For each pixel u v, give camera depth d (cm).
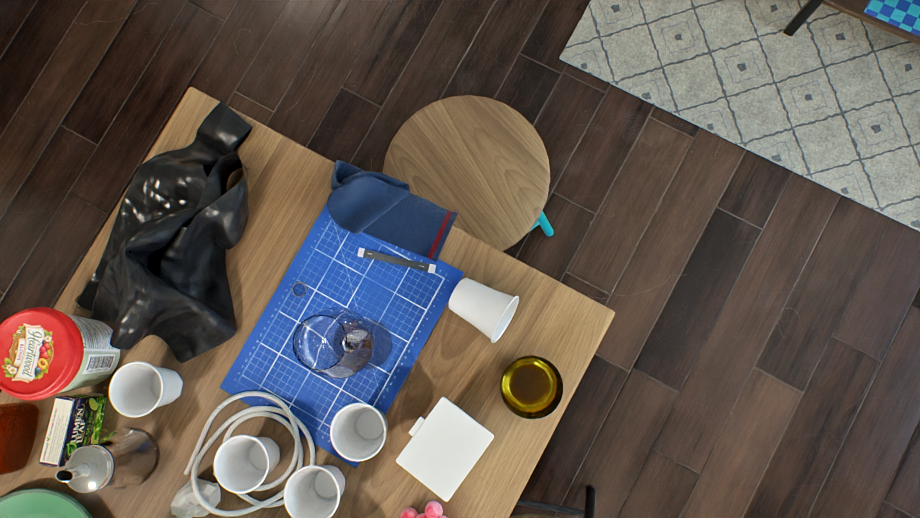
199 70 178.7
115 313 86.3
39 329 81.1
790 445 156.1
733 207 164.4
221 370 90.3
